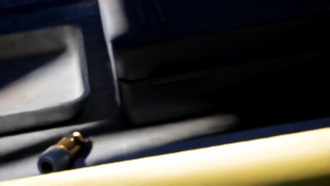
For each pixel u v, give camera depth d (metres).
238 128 0.910
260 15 0.917
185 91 0.921
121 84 0.914
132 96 0.915
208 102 0.931
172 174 0.602
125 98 0.920
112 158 0.887
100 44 1.134
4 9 2.084
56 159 0.854
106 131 0.936
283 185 0.605
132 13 0.962
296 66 0.927
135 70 0.900
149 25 0.928
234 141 0.888
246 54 0.911
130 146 0.903
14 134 0.953
